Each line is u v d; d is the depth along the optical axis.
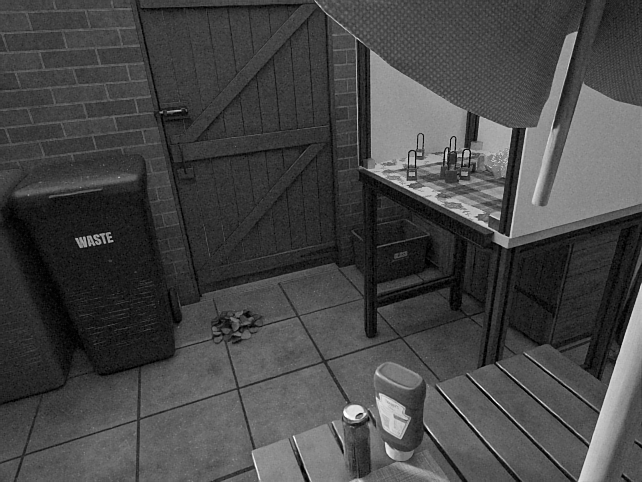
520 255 1.114
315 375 1.896
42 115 1.882
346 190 2.599
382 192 1.567
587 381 0.835
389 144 1.794
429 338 2.086
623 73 0.365
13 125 1.857
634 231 1.289
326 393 1.794
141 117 2.029
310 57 2.235
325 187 2.565
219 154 2.236
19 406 1.829
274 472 0.694
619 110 1.025
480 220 1.166
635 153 1.111
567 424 0.747
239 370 1.955
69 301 1.733
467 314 2.249
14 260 1.596
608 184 1.117
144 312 1.882
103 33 1.848
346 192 2.604
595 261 1.785
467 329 2.133
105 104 1.954
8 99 1.815
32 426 1.726
